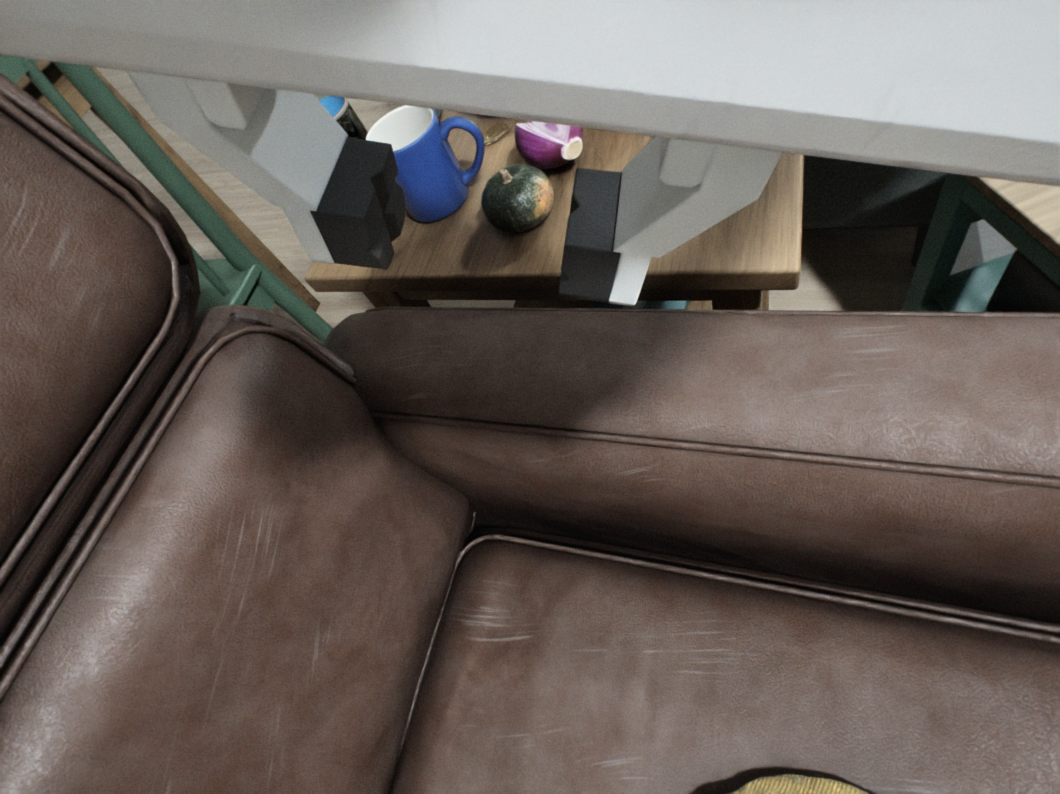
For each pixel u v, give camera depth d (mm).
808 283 1095
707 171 74
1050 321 341
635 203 92
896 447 335
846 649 398
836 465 352
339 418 451
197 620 340
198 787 341
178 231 377
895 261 1061
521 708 436
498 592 499
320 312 1514
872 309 1025
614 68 55
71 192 307
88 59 65
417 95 62
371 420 485
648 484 410
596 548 514
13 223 275
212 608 347
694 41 51
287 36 57
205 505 353
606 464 415
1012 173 59
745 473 375
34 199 287
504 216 551
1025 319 347
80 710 298
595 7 50
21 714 291
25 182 287
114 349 317
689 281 497
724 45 51
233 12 56
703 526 436
